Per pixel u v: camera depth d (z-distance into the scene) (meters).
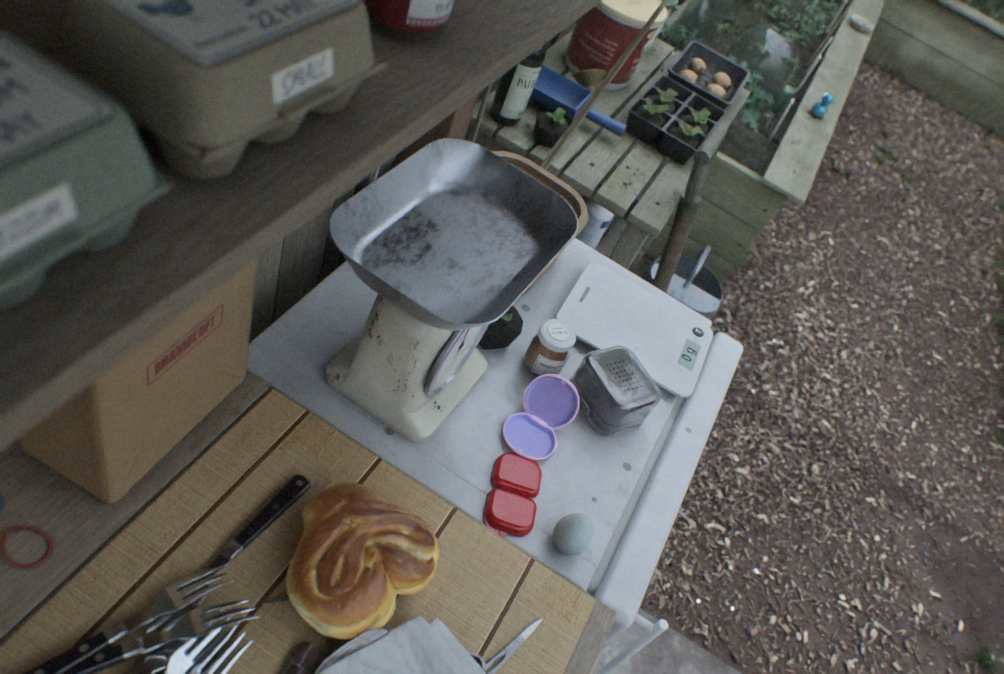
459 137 1.212
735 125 2.691
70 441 0.663
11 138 0.298
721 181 2.445
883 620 2.067
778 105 2.646
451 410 0.934
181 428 0.764
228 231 0.400
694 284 2.426
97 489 0.702
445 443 0.916
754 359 2.565
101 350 0.337
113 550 0.691
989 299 3.339
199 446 0.782
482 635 0.751
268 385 0.853
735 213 2.488
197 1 0.395
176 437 0.763
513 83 1.441
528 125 1.536
